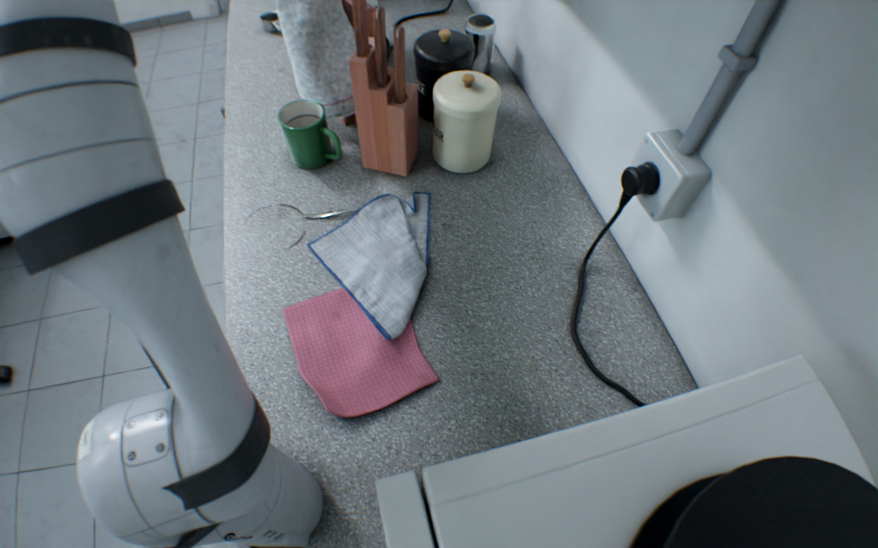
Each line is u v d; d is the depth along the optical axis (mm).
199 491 244
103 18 209
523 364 625
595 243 682
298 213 768
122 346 1590
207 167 2093
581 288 685
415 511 287
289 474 397
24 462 1343
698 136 501
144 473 240
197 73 2516
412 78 982
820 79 356
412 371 614
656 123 591
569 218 770
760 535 227
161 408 262
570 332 653
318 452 557
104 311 1667
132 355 1573
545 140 877
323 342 634
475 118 720
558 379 614
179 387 238
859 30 305
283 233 744
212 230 1888
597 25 665
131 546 1233
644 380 613
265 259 715
